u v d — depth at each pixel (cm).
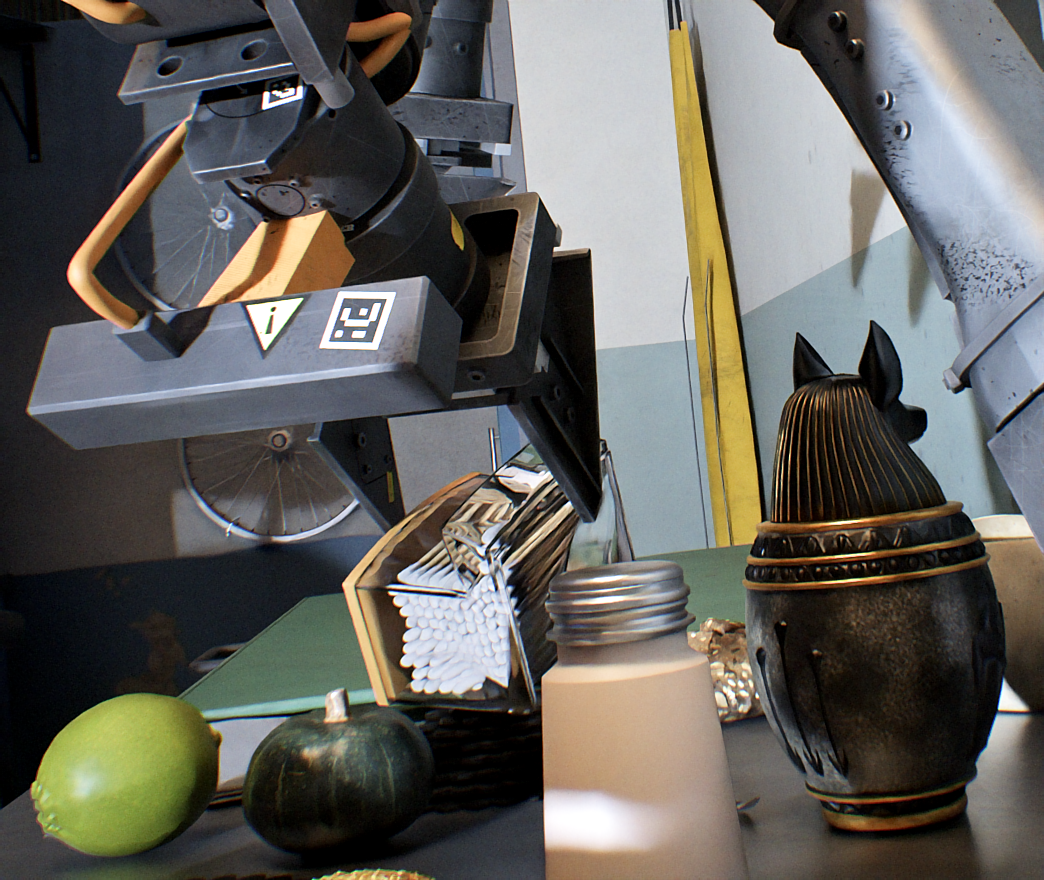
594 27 272.8
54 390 48.7
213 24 47.8
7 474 433.4
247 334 47.7
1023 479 46.7
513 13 271.5
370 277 55.1
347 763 62.1
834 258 164.3
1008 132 48.5
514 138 268.5
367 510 63.7
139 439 49.7
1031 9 102.3
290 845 62.2
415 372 45.7
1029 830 55.9
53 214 443.0
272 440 433.0
